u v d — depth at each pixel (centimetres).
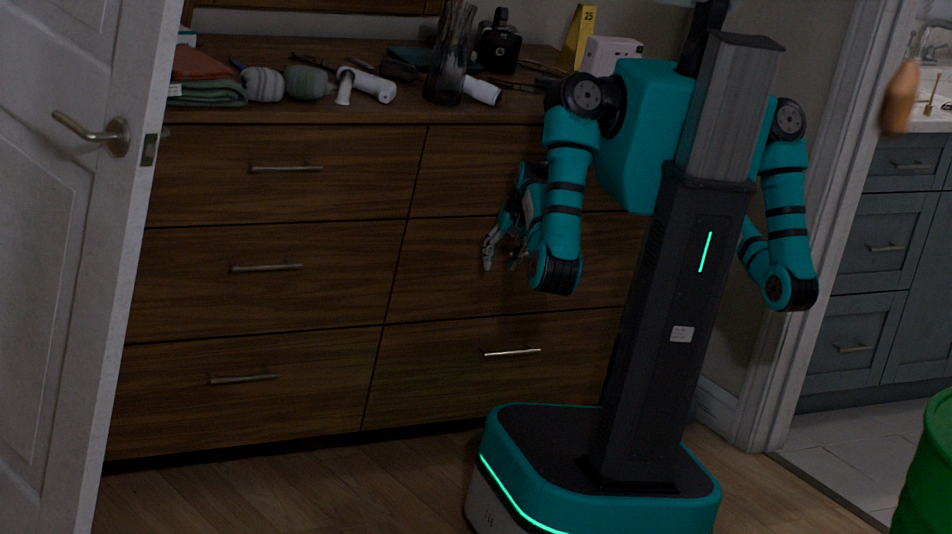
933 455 287.7
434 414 435.4
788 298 394.4
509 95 423.7
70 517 335.3
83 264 326.3
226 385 396.3
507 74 439.6
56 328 335.5
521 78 439.6
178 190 369.9
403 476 439.2
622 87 384.1
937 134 496.3
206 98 367.5
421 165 403.4
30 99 335.4
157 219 369.7
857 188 475.4
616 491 394.3
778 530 456.1
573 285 375.7
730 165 375.5
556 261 374.0
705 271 381.3
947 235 517.9
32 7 334.9
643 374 386.5
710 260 380.6
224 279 385.0
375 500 425.5
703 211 375.8
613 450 393.0
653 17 496.4
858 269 500.8
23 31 335.5
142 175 313.7
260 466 428.4
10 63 339.6
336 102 389.2
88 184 325.3
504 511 402.3
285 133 379.4
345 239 399.3
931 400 300.8
